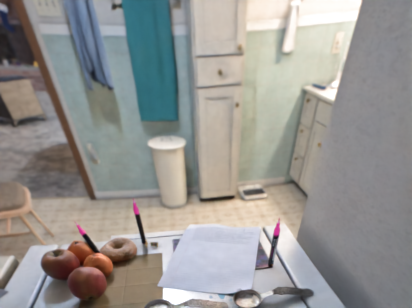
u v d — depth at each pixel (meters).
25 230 2.583
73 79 2.406
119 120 2.615
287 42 2.405
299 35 2.439
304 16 2.371
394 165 0.452
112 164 2.844
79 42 2.126
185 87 2.526
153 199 3.055
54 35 2.242
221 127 2.500
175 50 2.370
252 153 2.965
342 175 0.577
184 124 2.700
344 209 0.578
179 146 2.519
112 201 3.022
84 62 2.183
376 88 0.480
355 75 0.526
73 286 0.518
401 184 0.442
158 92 2.450
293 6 2.282
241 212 2.797
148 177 2.968
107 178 2.926
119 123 2.629
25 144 4.307
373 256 0.510
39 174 3.518
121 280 0.607
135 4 2.130
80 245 0.623
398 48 0.437
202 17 2.057
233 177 2.797
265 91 2.637
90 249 0.635
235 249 0.681
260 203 2.922
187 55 2.399
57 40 2.259
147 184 3.015
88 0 2.037
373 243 0.507
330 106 2.318
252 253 0.666
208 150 2.604
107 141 2.710
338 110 0.577
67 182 3.365
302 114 2.765
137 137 2.717
